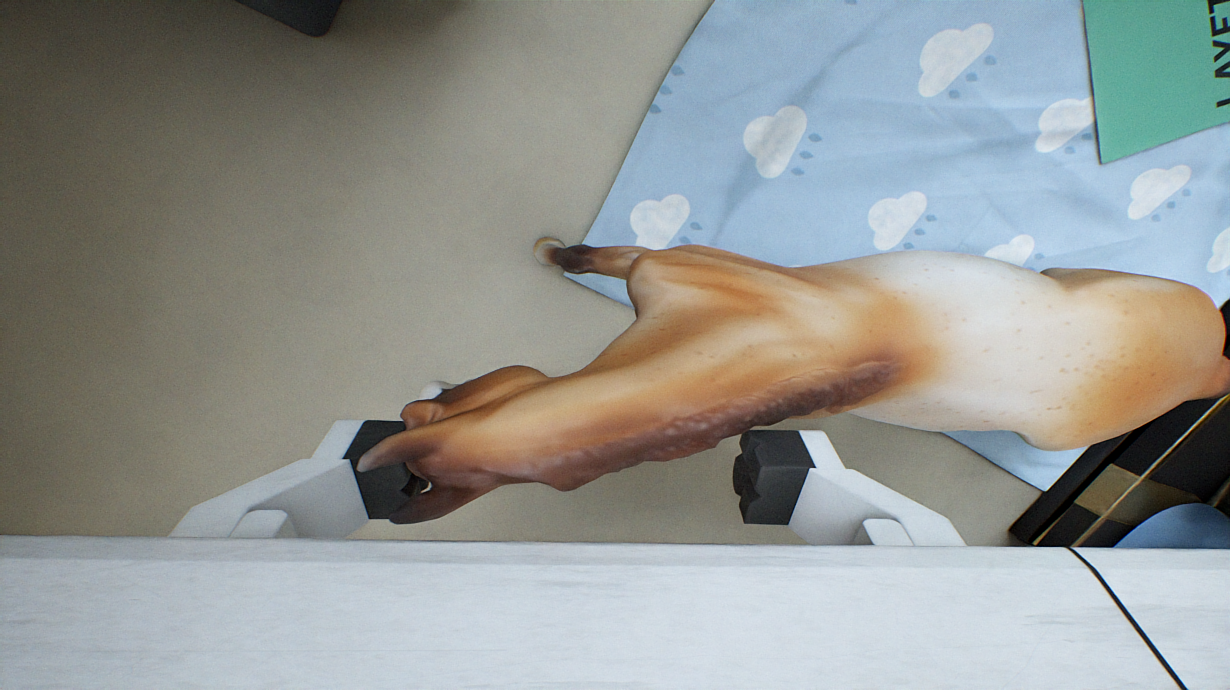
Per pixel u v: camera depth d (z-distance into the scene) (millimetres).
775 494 123
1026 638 76
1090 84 219
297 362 234
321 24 173
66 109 184
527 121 203
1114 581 85
